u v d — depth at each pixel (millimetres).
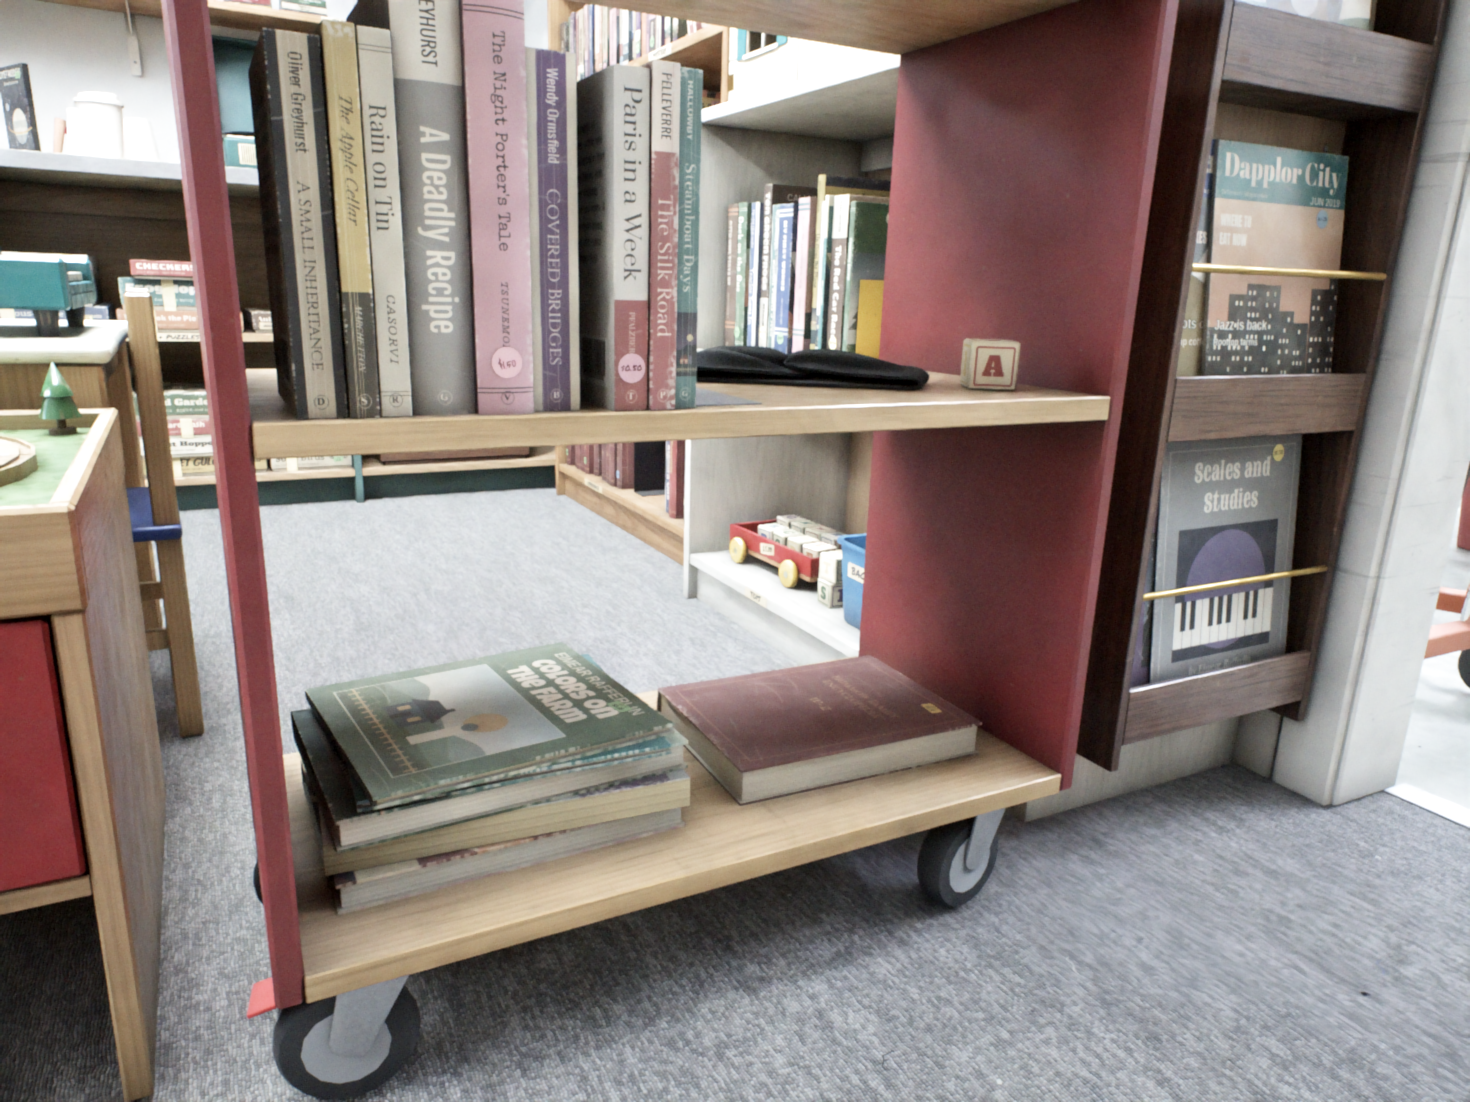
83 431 994
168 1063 759
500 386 614
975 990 864
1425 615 1184
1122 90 813
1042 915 971
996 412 796
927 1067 777
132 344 1147
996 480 986
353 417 579
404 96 556
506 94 574
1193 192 898
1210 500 1076
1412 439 1083
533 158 599
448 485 2754
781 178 1777
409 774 717
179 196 2678
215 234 518
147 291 1330
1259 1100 758
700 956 895
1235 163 977
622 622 1762
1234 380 985
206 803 1125
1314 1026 837
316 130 537
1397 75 984
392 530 2342
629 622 1763
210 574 1961
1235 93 938
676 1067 768
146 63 2610
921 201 1045
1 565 603
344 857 711
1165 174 921
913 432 1093
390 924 697
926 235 1043
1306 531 1159
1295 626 1182
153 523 1203
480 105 570
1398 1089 774
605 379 660
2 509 599
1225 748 1287
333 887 733
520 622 1745
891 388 847
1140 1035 819
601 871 767
